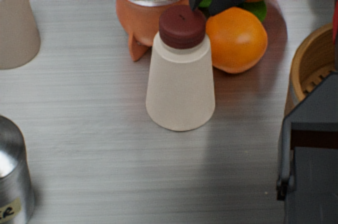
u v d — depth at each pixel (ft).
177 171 2.526
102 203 2.457
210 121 2.640
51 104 2.676
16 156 2.219
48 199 2.463
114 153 2.564
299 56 2.520
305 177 1.451
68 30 2.869
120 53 2.808
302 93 2.434
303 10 2.935
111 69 2.765
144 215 2.433
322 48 2.643
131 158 2.553
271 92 2.712
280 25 2.891
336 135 1.528
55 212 2.437
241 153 2.567
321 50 2.647
